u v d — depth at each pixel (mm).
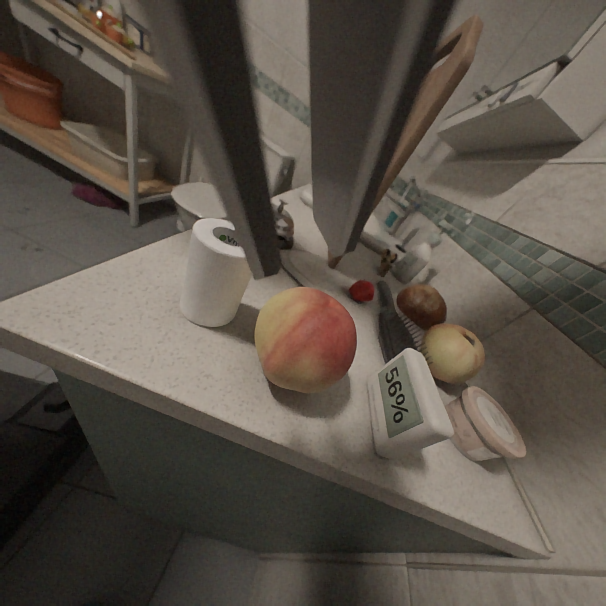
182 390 132
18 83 1091
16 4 837
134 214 1279
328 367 130
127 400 148
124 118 1404
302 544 414
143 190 1318
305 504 234
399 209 756
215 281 139
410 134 259
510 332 323
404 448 152
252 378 160
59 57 1277
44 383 568
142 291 163
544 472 221
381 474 161
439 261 593
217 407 135
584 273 278
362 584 332
